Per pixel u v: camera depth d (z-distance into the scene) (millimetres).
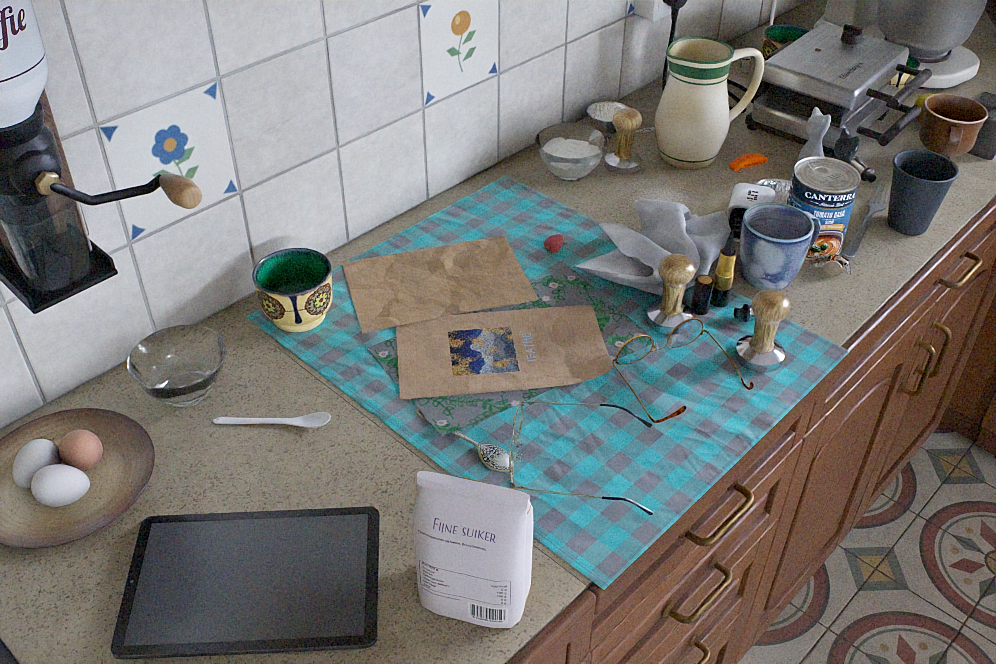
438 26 1278
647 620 1181
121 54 970
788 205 1259
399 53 1250
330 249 1324
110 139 1005
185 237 1135
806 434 1329
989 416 2144
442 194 1444
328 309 1203
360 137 1271
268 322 1214
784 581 1695
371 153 1297
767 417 1090
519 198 1434
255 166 1164
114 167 1024
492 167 1504
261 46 1090
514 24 1387
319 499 998
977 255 1521
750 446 1056
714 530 1205
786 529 1501
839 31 1605
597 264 1261
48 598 902
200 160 1101
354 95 1227
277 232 1238
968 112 1475
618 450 1051
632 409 1099
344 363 1156
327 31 1148
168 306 1164
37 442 992
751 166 1512
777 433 1108
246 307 1239
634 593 1086
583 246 1342
